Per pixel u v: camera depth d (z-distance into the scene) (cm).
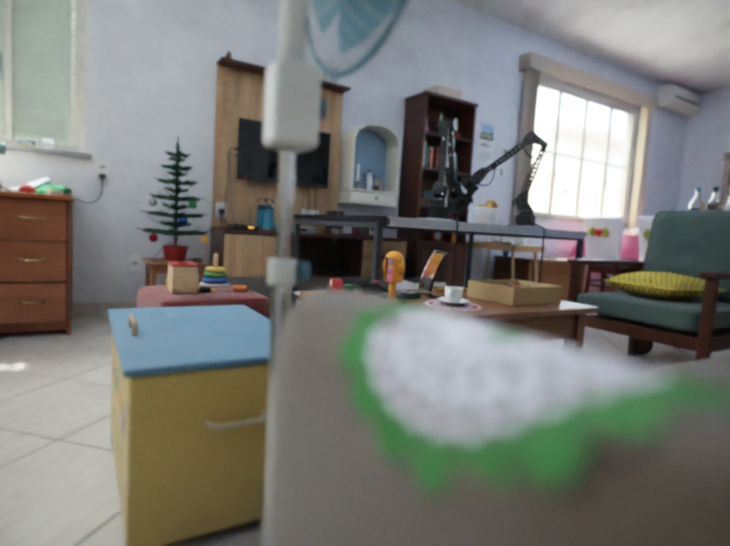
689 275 254.5
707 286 197.2
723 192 593.8
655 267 269.6
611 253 490.4
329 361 40.7
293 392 46.8
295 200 372.5
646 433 20.0
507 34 475.6
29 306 245.0
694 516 17.2
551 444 21.9
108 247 311.7
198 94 330.6
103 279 312.1
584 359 27.9
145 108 314.4
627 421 20.8
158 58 315.3
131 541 89.7
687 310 205.2
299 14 70.5
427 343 33.1
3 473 120.1
